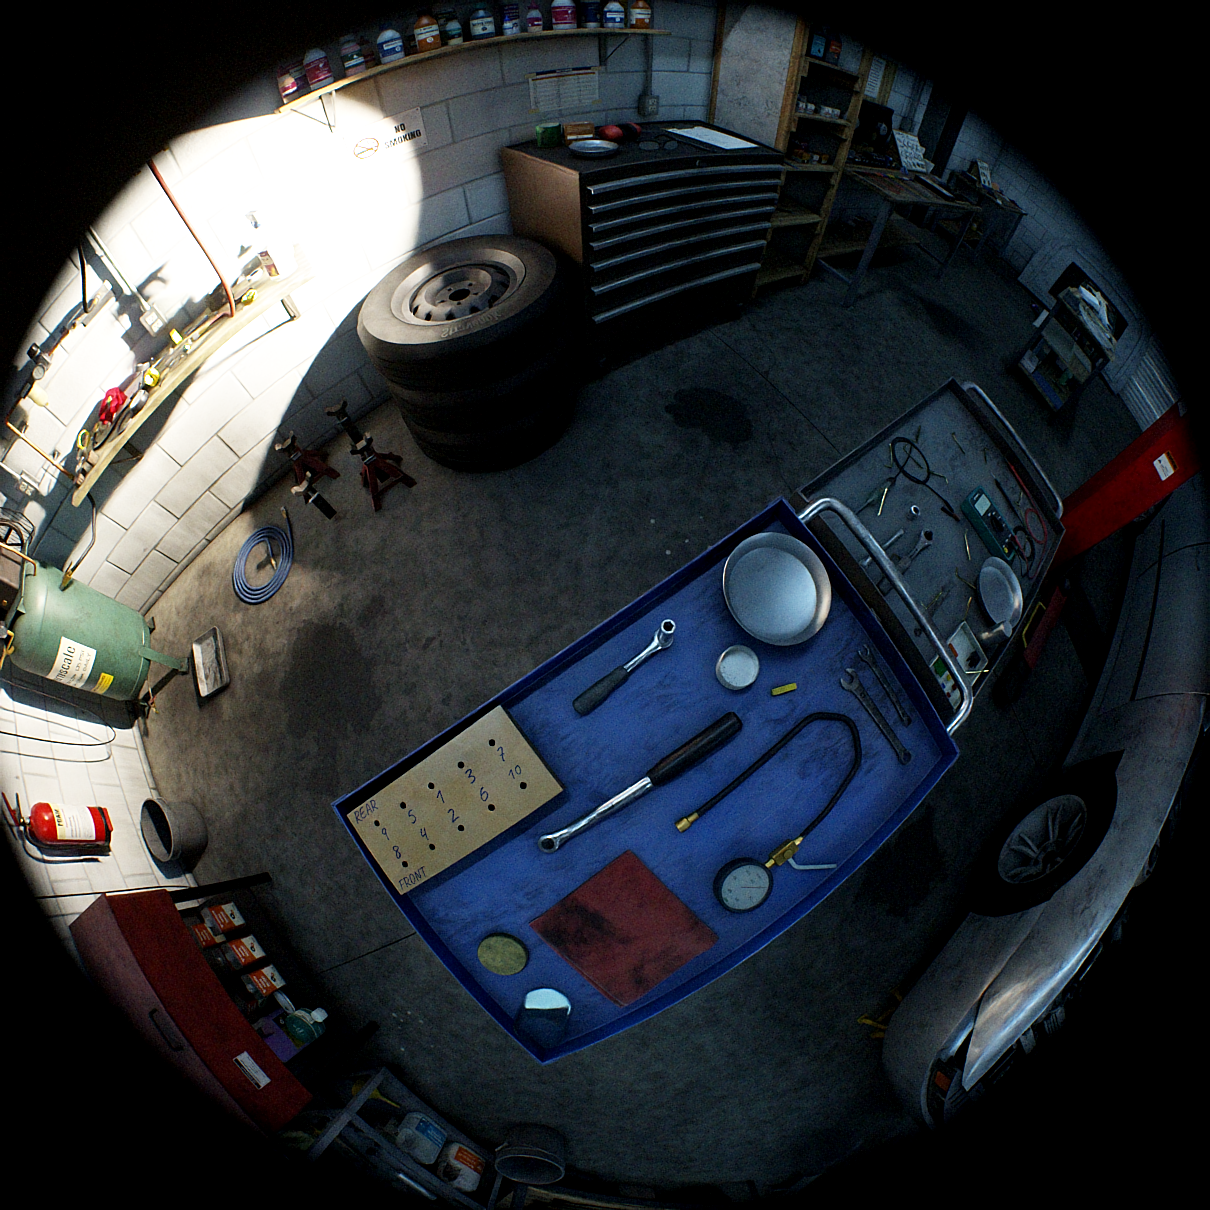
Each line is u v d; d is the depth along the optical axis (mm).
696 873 543
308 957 1247
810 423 1830
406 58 455
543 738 597
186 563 1694
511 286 1261
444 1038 1170
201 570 1707
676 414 1837
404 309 1254
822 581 613
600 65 806
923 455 848
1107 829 679
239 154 521
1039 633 1422
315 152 700
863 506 799
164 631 1628
